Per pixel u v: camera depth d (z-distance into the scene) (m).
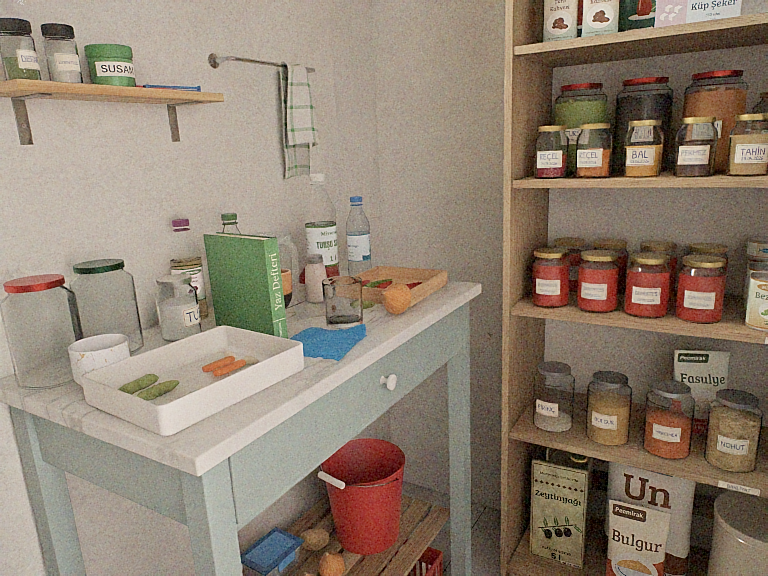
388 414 2.082
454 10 1.613
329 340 1.009
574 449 1.386
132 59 1.075
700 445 1.365
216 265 1.095
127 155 1.084
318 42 1.542
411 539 1.452
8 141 0.905
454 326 1.325
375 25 1.750
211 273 1.114
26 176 0.932
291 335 1.067
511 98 1.257
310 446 0.878
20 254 0.936
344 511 1.371
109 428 0.736
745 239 1.380
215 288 1.117
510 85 1.251
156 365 0.898
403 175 1.825
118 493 0.834
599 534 1.685
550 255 1.334
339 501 1.369
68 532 0.993
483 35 1.588
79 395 0.841
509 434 1.471
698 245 1.346
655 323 1.220
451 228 1.782
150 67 1.110
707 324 1.199
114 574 1.146
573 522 1.524
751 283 1.156
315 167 1.580
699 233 1.428
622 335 1.587
